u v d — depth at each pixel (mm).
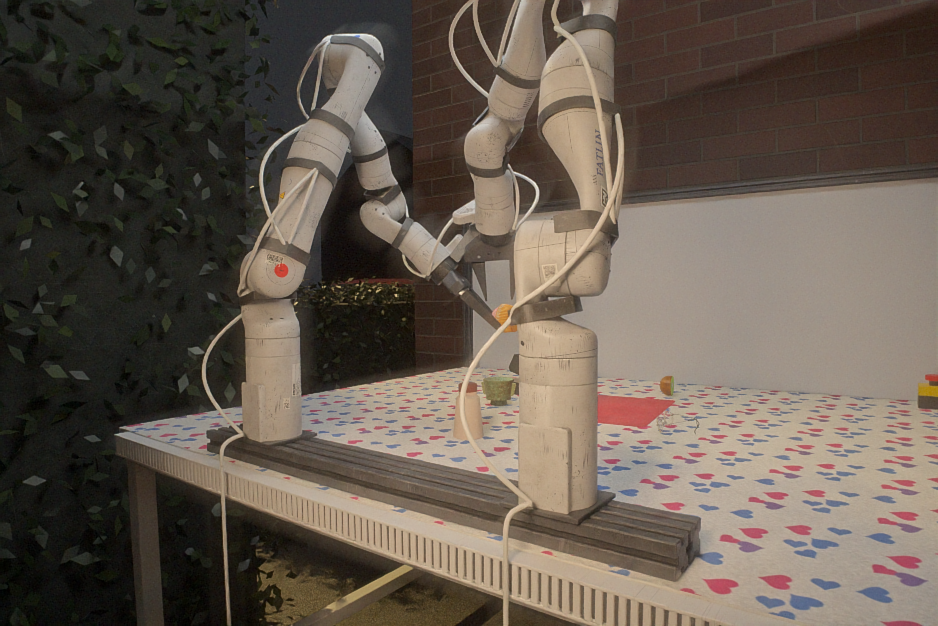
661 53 1976
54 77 1455
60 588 1551
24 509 1485
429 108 2566
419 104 2598
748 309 1727
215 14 1845
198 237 1877
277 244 978
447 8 2492
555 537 667
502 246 1143
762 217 1696
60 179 1549
